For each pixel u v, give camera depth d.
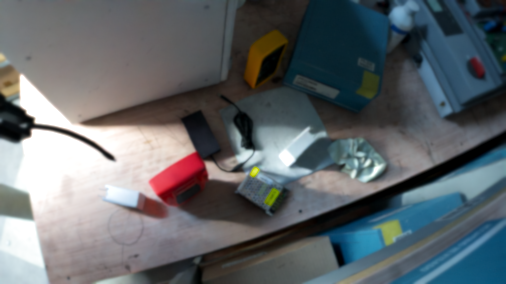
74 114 0.587
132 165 0.621
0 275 1.175
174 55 0.527
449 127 0.729
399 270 0.182
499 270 0.110
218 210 0.613
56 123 0.628
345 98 0.664
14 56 0.368
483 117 0.755
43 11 0.323
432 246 0.188
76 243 0.562
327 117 0.696
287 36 0.749
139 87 0.586
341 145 0.666
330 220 0.839
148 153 0.632
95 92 0.544
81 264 0.551
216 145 0.632
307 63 0.601
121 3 0.369
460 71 0.625
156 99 0.657
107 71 0.499
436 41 0.669
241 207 0.620
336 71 0.603
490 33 0.741
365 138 0.691
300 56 0.604
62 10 0.336
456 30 0.660
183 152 0.640
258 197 0.597
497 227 0.166
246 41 0.733
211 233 0.599
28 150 0.603
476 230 0.186
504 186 0.231
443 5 0.682
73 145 0.619
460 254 0.160
